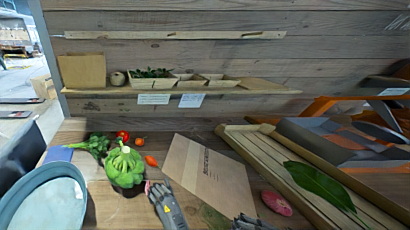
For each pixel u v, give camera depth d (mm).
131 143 644
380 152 536
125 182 419
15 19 5510
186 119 823
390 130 517
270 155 572
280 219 381
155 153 590
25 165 614
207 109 818
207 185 464
